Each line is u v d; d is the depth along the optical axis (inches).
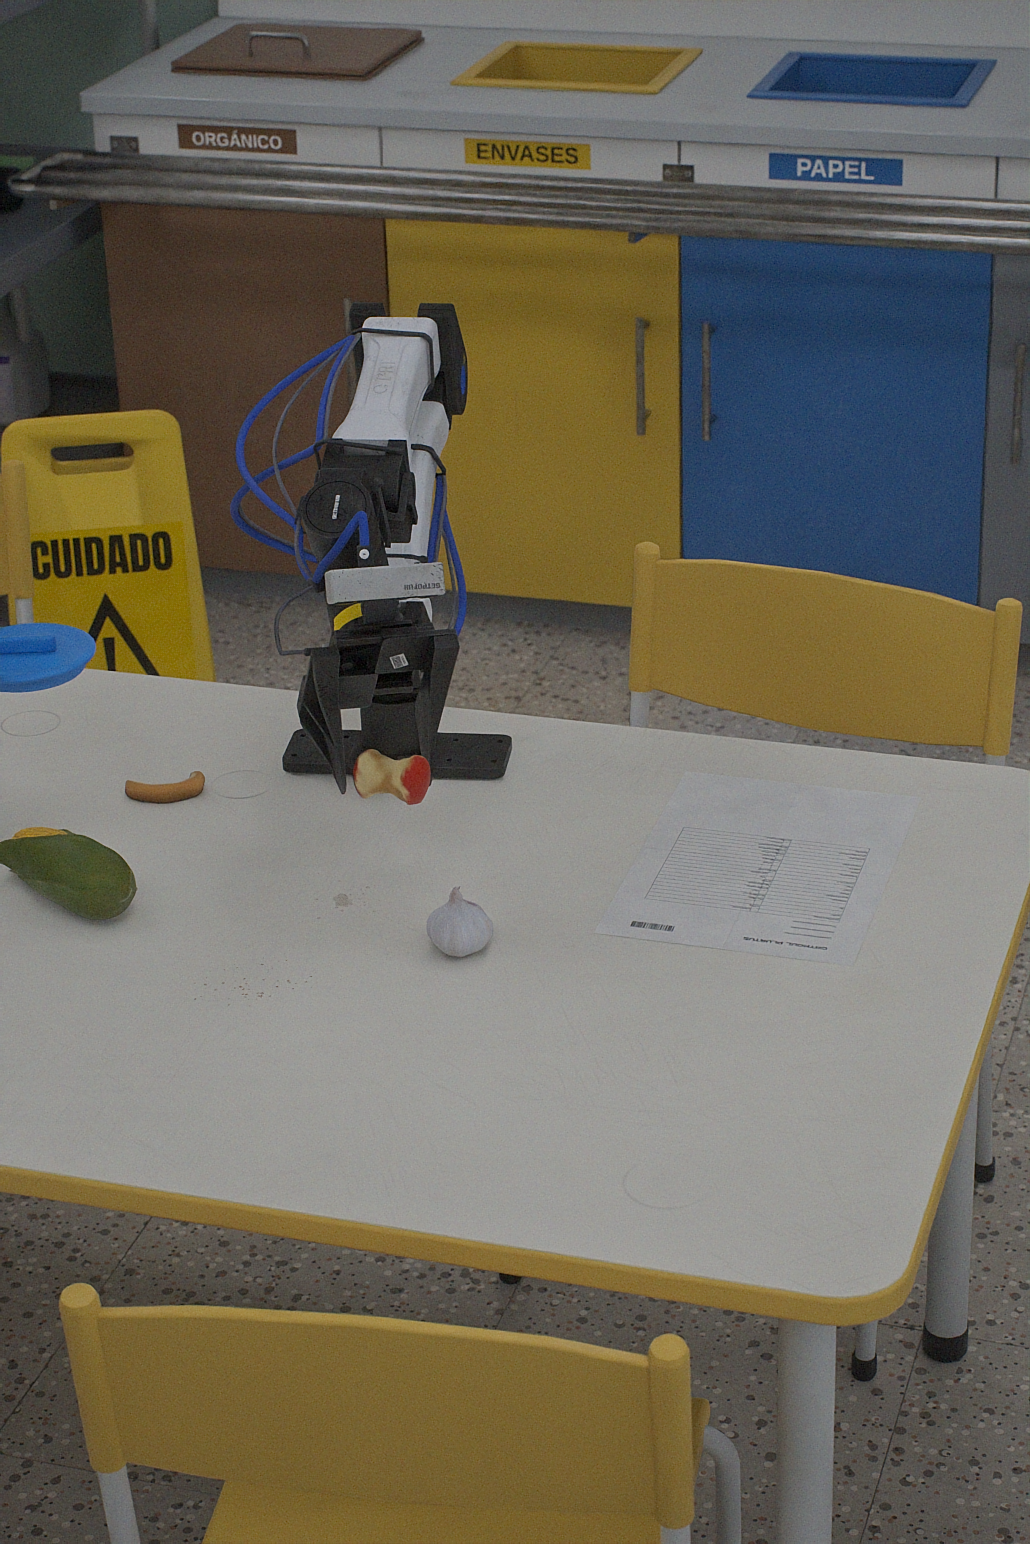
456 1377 71.21
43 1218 119.50
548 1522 82.11
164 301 167.46
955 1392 107.88
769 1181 79.87
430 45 170.80
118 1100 84.48
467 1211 79.04
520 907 93.94
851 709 112.37
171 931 93.22
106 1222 119.12
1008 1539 100.74
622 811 99.70
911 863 95.79
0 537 125.75
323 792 101.65
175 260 166.11
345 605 92.48
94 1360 72.81
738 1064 85.21
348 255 162.78
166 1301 114.25
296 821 99.76
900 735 111.77
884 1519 101.84
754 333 157.68
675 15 170.64
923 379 155.98
